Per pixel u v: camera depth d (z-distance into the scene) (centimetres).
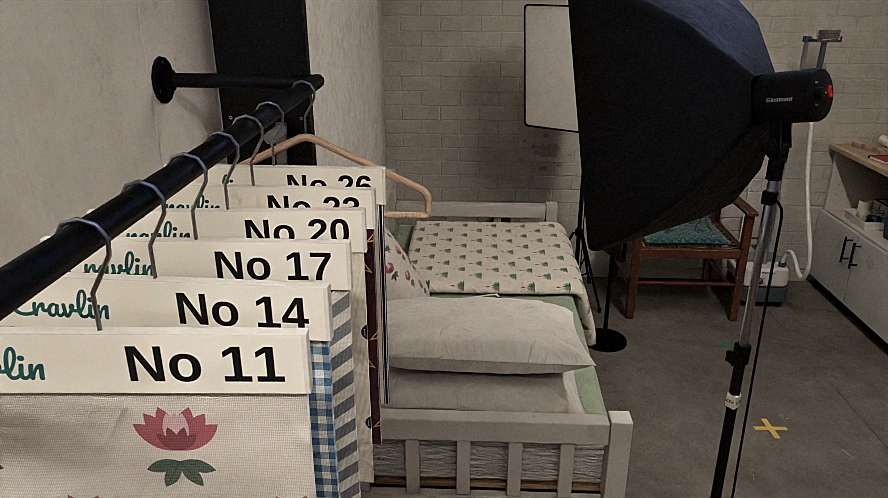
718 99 144.1
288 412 54.3
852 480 273.0
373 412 97.9
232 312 60.7
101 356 52.2
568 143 422.3
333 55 244.8
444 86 412.8
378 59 357.8
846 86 403.6
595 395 223.2
